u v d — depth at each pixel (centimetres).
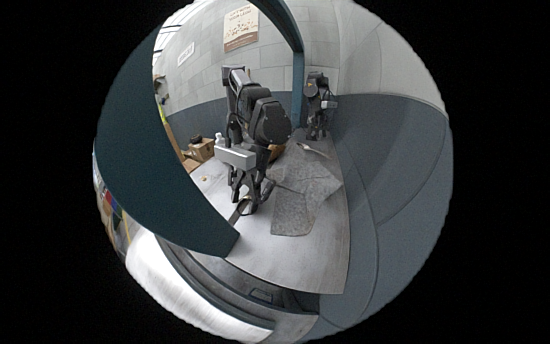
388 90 10.3
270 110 14.4
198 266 15.9
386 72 8.6
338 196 27.2
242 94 18.2
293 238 19.0
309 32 36.1
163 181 5.3
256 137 18.8
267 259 15.5
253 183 21.7
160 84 115.7
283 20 14.8
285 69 63.5
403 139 8.6
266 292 30.0
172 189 6.1
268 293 29.3
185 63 76.2
